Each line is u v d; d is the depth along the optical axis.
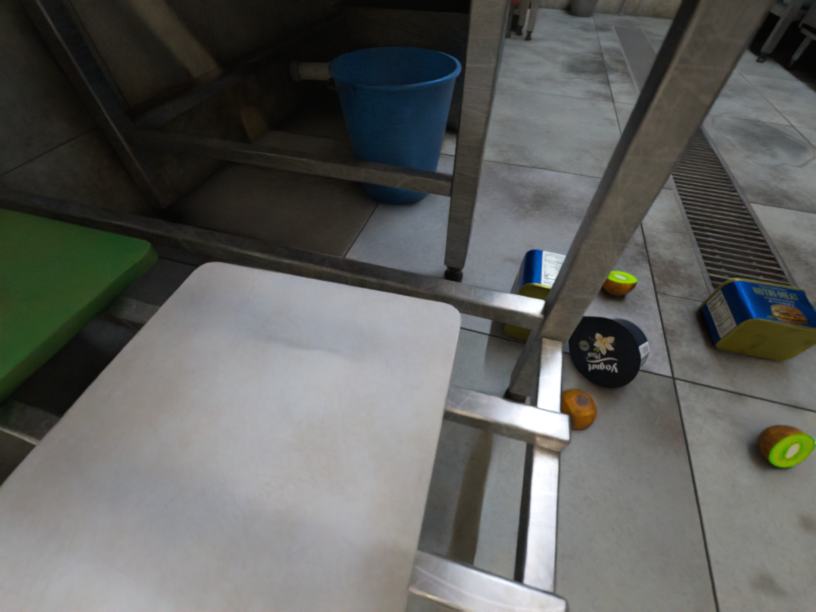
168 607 0.183
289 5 1.015
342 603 0.186
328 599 0.187
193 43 0.757
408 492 0.221
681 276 0.663
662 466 0.439
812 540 0.385
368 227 0.753
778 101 1.287
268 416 0.253
